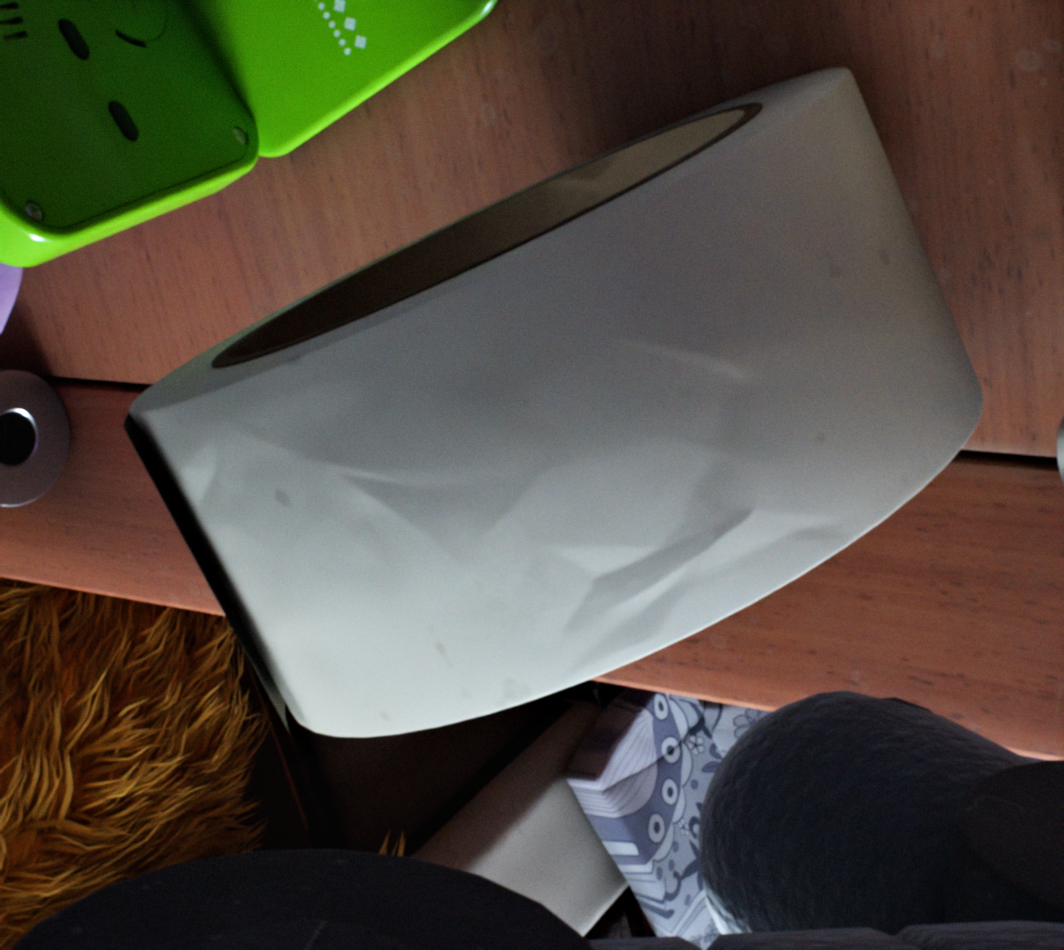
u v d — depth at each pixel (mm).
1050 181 269
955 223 280
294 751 929
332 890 74
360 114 334
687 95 295
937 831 121
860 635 327
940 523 306
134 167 308
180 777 760
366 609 224
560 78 307
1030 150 268
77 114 301
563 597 217
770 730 135
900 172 281
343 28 321
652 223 210
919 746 129
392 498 216
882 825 124
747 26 283
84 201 295
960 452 302
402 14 314
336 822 938
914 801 124
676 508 215
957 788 124
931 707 326
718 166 214
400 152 333
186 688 746
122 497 427
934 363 238
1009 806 120
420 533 217
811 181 223
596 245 208
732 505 217
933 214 281
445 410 211
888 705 135
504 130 318
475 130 321
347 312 289
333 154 342
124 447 417
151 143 314
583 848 1051
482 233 297
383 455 214
